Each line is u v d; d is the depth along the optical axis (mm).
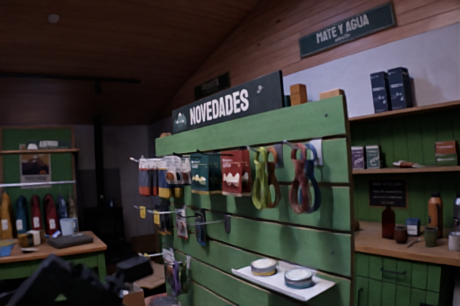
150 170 1310
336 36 2374
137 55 3631
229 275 948
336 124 618
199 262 1102
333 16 2406
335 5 2375
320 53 2544
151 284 2359
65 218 2627
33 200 2771
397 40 1958
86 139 5183
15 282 2084
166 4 2898
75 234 2326
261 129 813
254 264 725
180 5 2958
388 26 1986
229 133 931
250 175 830
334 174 625
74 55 3301
